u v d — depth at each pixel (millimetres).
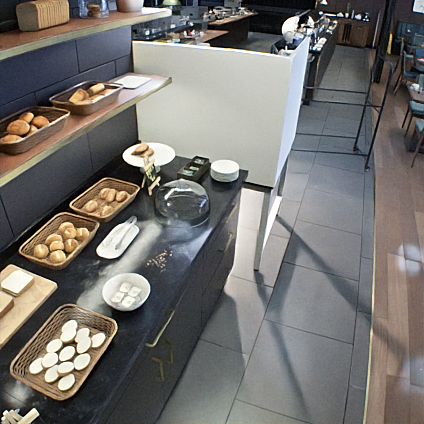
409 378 1993
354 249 2979
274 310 2438
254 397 1919
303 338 2252
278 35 12213
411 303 2488
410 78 6541
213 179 2080
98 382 1057
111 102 1587
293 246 2995
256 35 11947
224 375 2029
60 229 1609
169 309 1432
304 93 5583
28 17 1150
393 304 2483
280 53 5247
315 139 4809
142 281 1342
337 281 2672
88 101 1491
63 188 1769
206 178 2087
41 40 1052
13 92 1328
